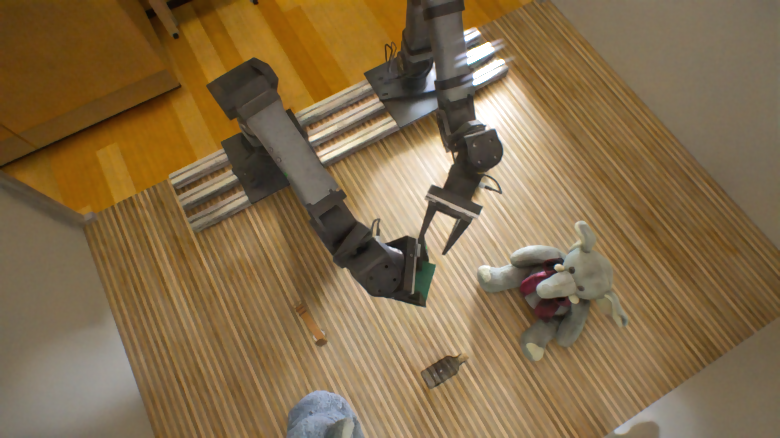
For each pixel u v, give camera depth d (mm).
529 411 911
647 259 1014
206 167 1085
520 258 953
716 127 1006
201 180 1106
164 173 1977
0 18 1457
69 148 2031
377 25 2235
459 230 823
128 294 1012
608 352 947
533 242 1034
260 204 1081
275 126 654
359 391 931
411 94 1125
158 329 984
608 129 1131
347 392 931
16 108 1736
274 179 1063
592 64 1200
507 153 1114
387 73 1148
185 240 1054
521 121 1144
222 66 2169
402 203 1074
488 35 1241
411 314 983
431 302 991
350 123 1124
